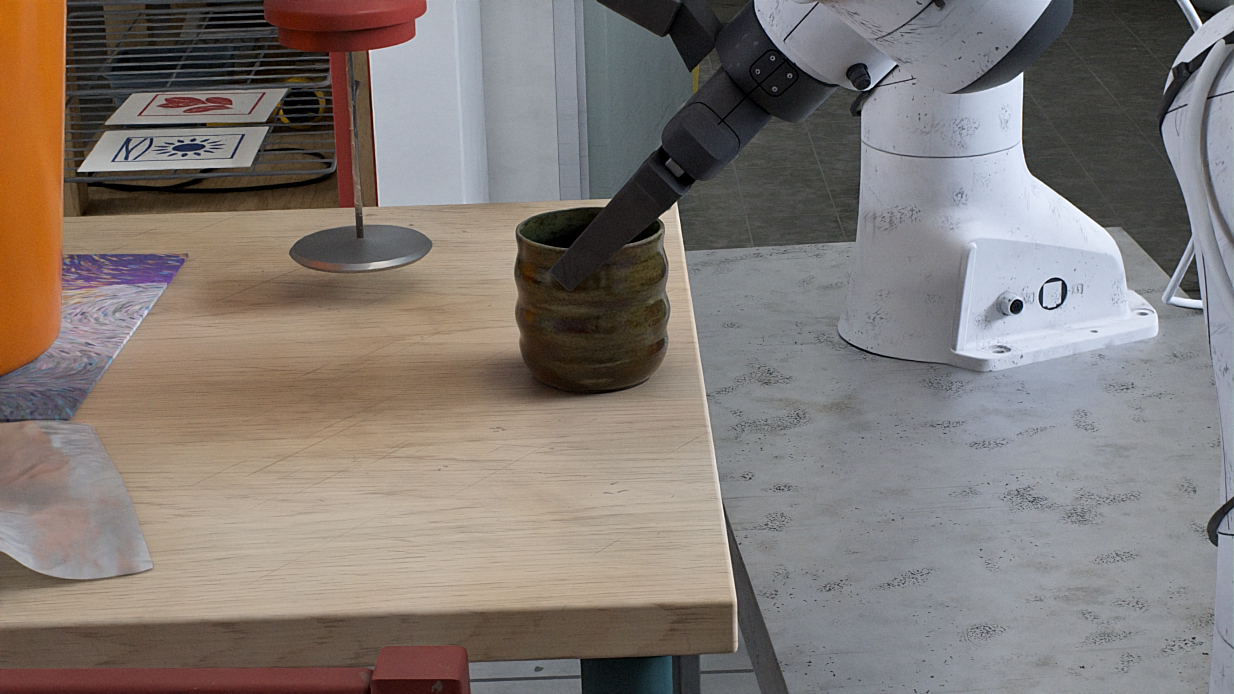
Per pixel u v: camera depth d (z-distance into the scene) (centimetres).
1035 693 131.1
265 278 162.2
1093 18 562.2
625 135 391.5
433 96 292.7
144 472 132.1
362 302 157.1
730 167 457.3
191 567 120.7
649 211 131.2
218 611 116.1
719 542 121.7
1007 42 117.9
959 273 175.3
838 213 428.7
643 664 120.1
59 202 147.3
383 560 120.9
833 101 499.8
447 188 296.3
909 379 174.7
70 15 344.8
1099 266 180.2
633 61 397.6
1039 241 177.5
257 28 333.1
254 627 115.8
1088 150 461.1
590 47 372.7
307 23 149.4
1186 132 101.8
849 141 471.5
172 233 172.0
